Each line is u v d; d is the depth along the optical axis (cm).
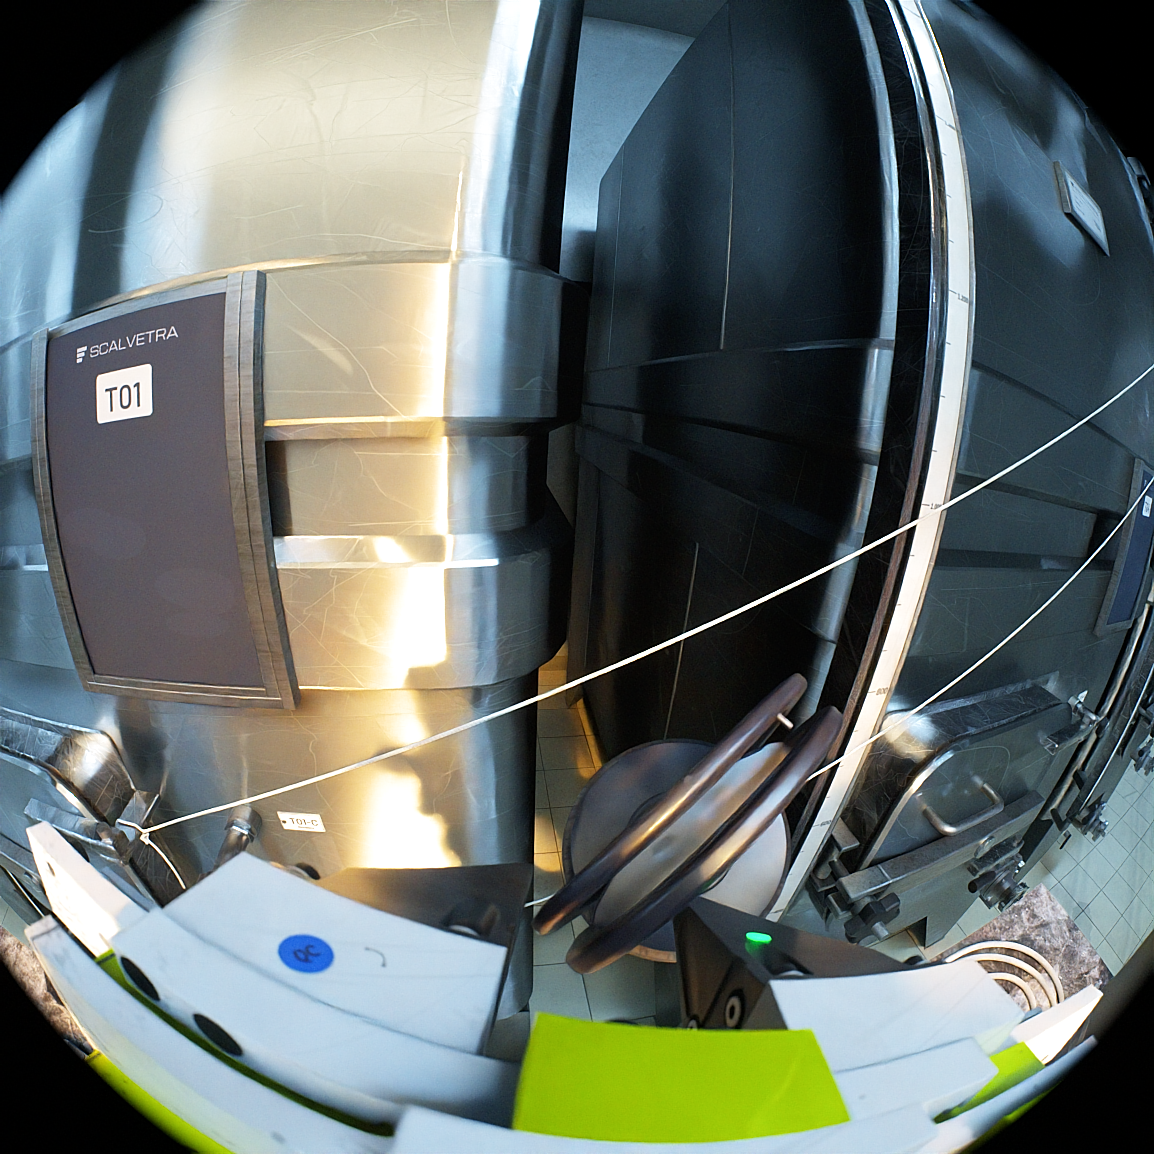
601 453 126.2
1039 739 44.4
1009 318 30.9
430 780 36.6
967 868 53.5
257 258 21.7
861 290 35.4
